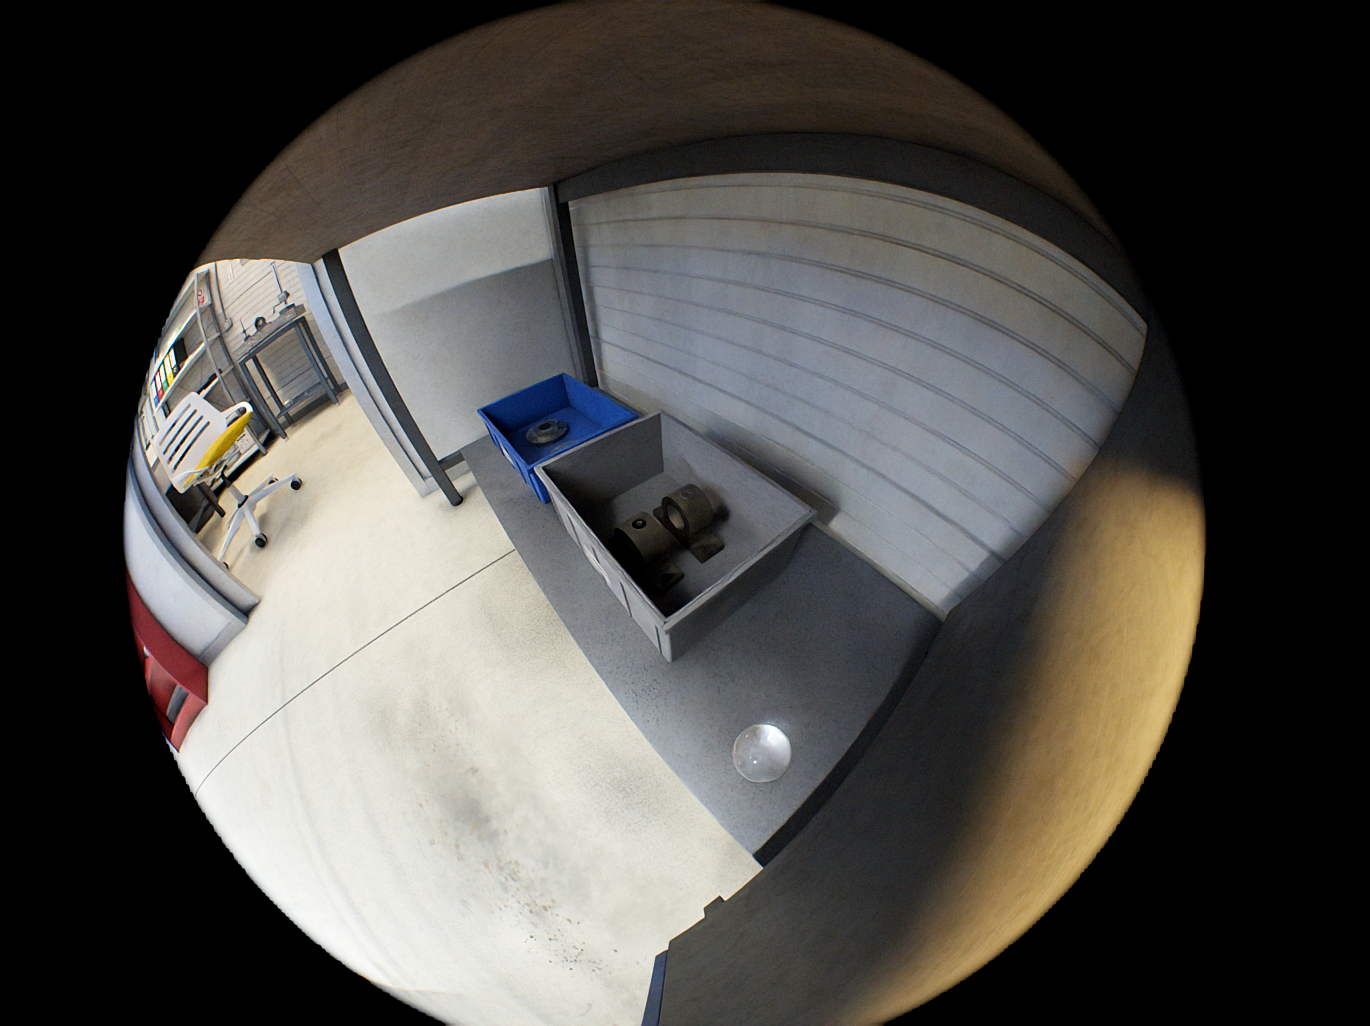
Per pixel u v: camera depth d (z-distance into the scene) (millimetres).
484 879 397
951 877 81
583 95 145
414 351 800
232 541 1017
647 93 155
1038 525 335
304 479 1282
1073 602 146
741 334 614
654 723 450
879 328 405
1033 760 97
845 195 309
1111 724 52
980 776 132
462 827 462
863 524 633
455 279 748
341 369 664
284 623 735
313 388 1768
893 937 69
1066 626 141
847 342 459
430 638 734
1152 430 75
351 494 1143
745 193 410
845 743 409
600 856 449
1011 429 320
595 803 514
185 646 431
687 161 376
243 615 708
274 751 461
